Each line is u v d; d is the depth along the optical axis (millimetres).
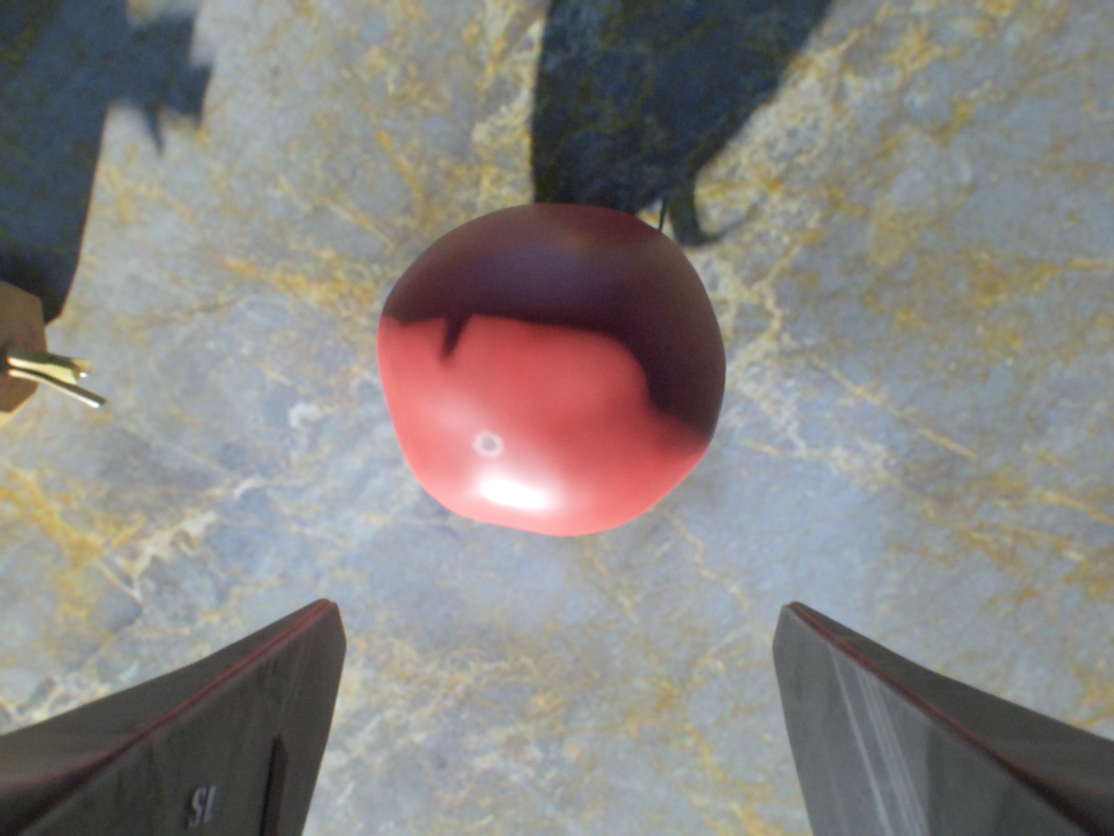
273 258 209
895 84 200
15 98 203
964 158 203
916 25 198
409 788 230
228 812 98
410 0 199
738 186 204
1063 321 208
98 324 212
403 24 200
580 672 224
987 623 221
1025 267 207
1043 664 222
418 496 218
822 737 119
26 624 225
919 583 219
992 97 200
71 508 219
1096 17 197
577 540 219
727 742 227
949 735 83
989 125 201
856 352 210
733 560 219
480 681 225
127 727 81
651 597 221
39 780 65
